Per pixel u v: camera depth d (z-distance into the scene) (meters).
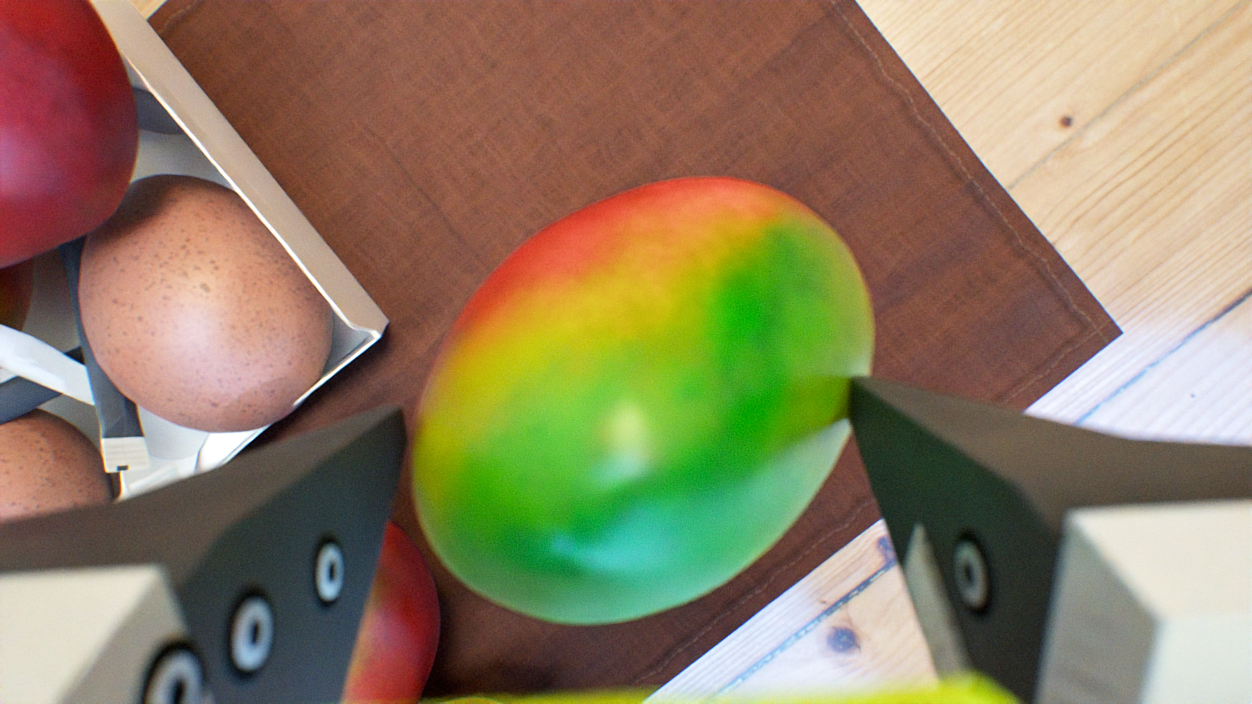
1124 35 0.240
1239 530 0.056
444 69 0.245
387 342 0.254
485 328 0.113
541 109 0.246
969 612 0.079
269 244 0.209
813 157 0.245
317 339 0.216
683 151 0.245
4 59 0.145
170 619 0.061
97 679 0.053
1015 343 0.249
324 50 0.245
